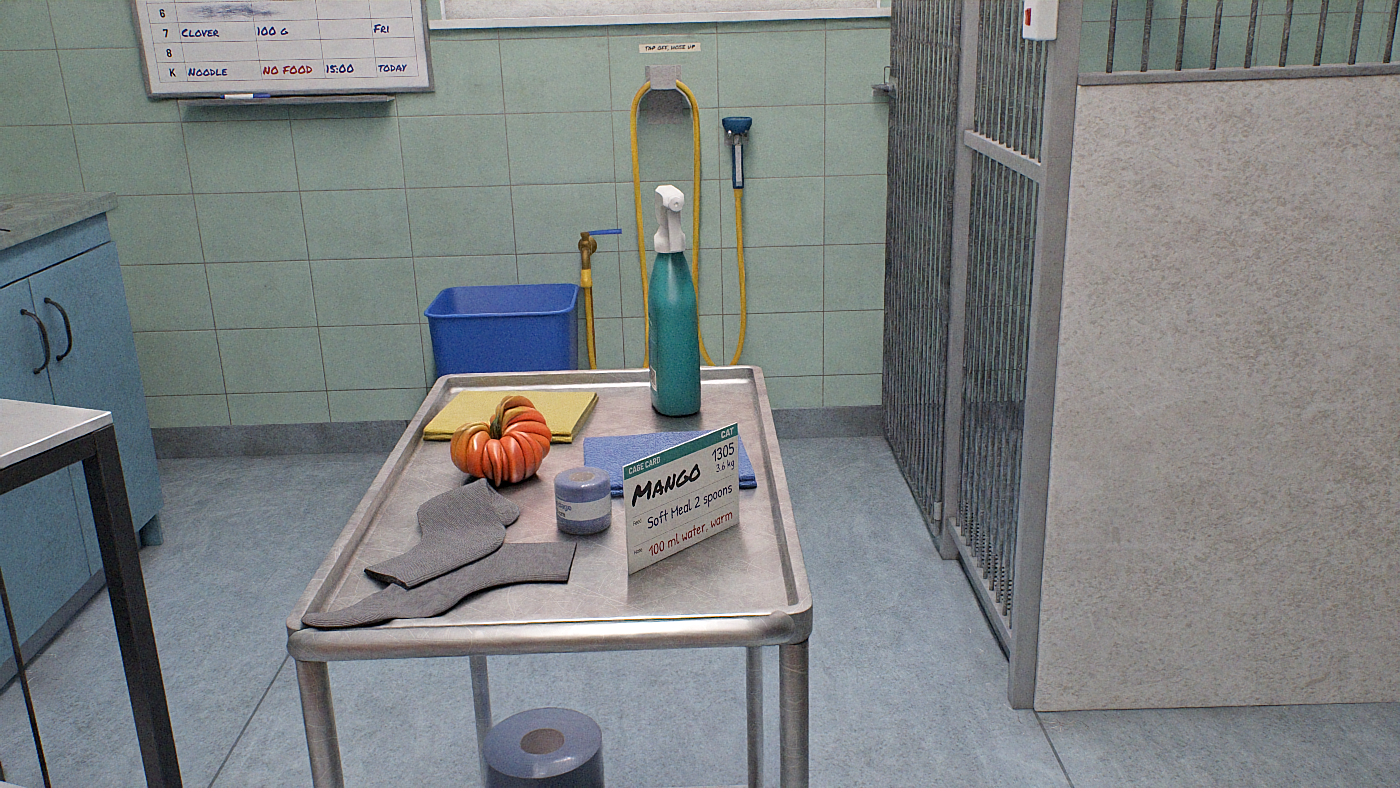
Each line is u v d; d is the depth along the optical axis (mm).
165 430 3633
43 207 2604
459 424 1430
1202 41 3333
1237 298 2015
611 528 1170
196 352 3564
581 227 3465
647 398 1545
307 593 1016
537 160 3402
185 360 3571
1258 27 3324
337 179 3410
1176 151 1935
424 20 3260
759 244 3490
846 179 3435
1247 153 1938
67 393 2601
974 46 2495
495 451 1258
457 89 3337
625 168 3414
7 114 3339
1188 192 1956
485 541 1118
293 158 3389
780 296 3541
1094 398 2067
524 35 3294
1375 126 1928
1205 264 1995
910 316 3141
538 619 962
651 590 1046
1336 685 2256
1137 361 2047
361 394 3614
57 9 3254
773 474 1240
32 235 2448
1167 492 2125
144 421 2956
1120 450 2098
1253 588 2188
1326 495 2132
